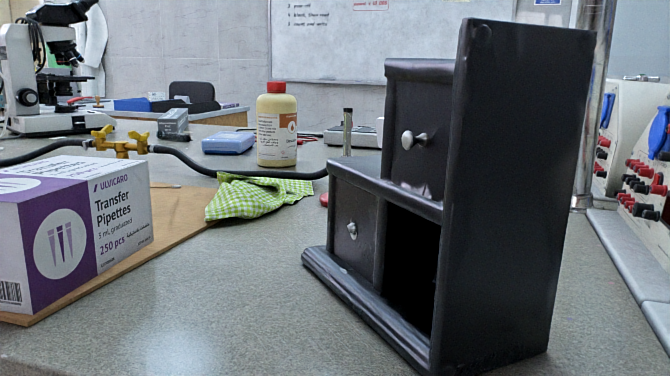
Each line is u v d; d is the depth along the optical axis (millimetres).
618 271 522
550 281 347
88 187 445
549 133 312
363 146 1224
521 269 330
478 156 289
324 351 360
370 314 393
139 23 4573
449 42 3747
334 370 338
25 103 1274
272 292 451
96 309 414
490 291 321
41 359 344
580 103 319
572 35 301
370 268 426
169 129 1328
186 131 1459
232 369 337
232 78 4405
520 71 289
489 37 271
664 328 391
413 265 418
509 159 301
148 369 335
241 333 382
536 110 302
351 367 342
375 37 3912
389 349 364
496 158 296
